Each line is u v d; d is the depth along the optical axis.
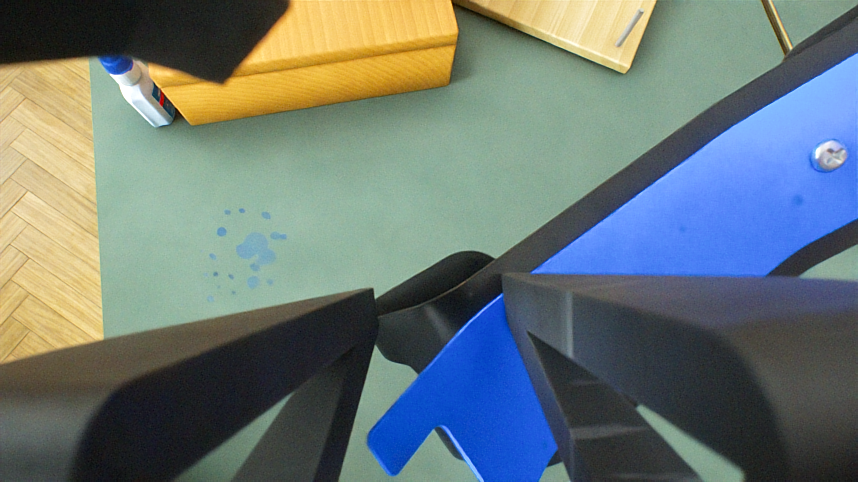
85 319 1.117
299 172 0.426
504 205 0.428
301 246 0.410
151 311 0.390
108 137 0.425
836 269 0.429
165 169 0.421
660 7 0.489
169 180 0.418
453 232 0.420
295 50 0.371
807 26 0.492
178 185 0.418
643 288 0.056
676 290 0.052
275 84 0.398
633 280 0.065
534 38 0.472
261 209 0.416
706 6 0.492
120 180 0.416
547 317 0.074
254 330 0.056
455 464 0.373
